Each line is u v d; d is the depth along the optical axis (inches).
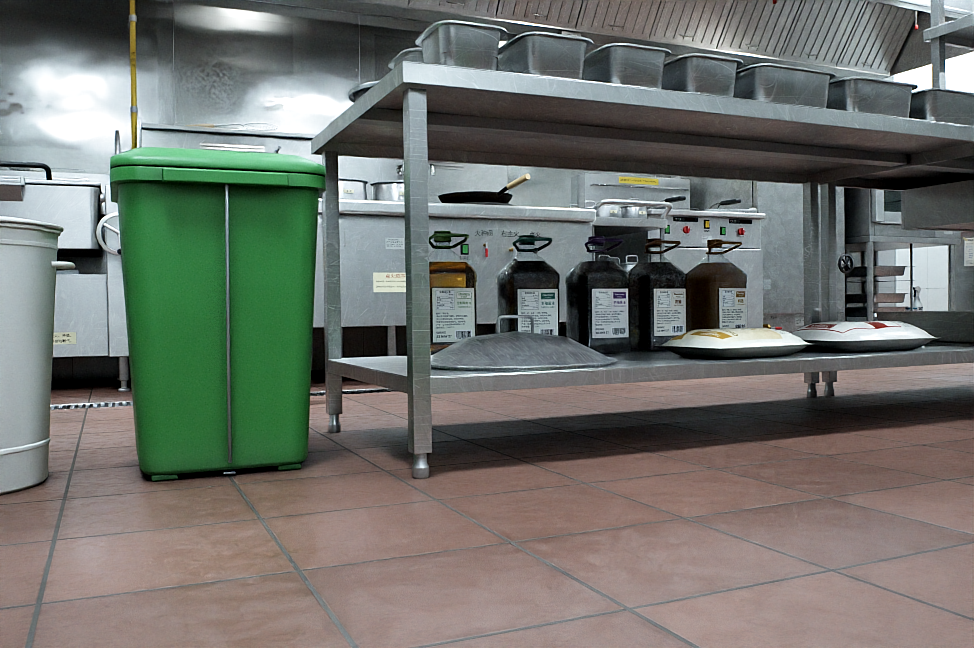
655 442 81.39
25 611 36.99
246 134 171.52
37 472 64.20
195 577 41.74
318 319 141.89
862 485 60.55
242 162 65.87
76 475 68.36
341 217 143.18
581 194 209.23
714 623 34.77
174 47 172.56
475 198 163.42
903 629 33.61
